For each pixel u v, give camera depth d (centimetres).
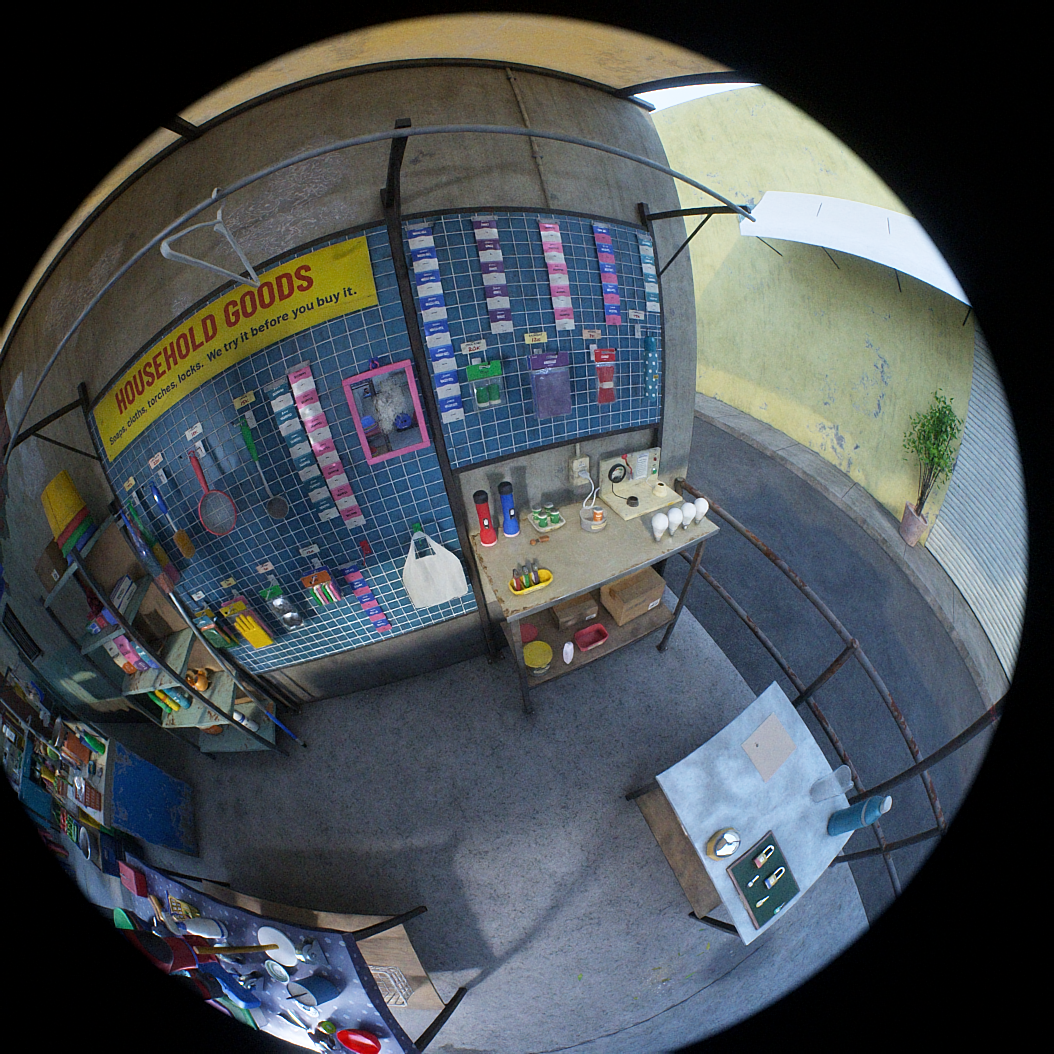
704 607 178.3
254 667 129.5
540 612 161.4
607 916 59.1
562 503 136.0
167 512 67.4
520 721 149.0
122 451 51.8
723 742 73.6
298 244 48.6
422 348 80.9
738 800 55.5
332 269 55.6
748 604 170.2
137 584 77.1
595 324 88.5
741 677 135.6
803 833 31.0
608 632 145.4
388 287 65.7
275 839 91.5
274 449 81.8
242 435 74.6
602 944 45.5
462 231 59.3
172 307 38.8
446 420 95.4
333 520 103.1
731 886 31.0
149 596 87.1
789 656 132.1
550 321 84.9
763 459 309.5
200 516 73.7
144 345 38.4
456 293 72.3
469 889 81.3
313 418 80.8
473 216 56.0
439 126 14.6
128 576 70.3
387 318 71.6
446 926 63.5
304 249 48.9
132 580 78.7
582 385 101.7
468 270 68.6
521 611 93.5
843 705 88.4
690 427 132.6
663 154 36.6
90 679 82.6
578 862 86.7
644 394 102.8
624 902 63.3
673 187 50.9
